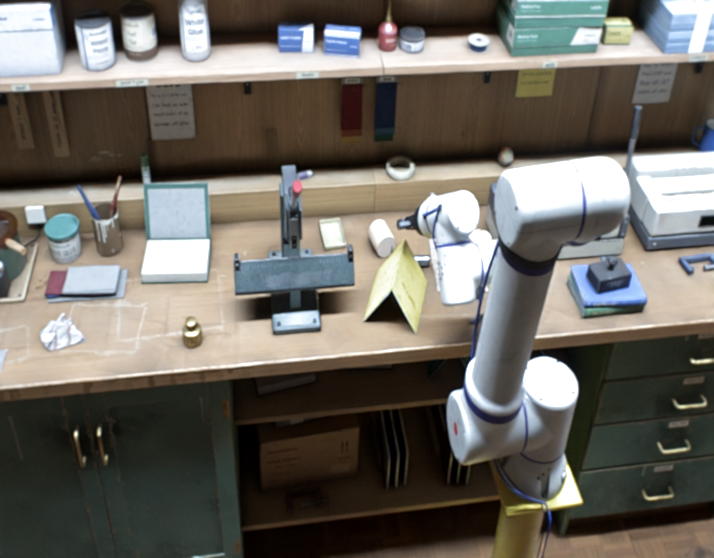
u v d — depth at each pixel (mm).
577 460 2781
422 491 2888
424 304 2418
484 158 2792
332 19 2472
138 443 2355
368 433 3061
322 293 2434
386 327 2343
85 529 2518
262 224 2657
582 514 2896
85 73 2235
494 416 1906
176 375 2200
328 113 2641
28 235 2560
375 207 2713
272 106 2596
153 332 2291
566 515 2919
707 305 2467
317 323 2316
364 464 2960
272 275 2269
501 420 1915
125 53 2304
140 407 2281
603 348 2525
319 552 2894
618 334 2388
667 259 2615
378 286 2405
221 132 2616
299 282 2281
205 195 2505
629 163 2554
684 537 2999
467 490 2899
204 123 2590
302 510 2813
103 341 2258
